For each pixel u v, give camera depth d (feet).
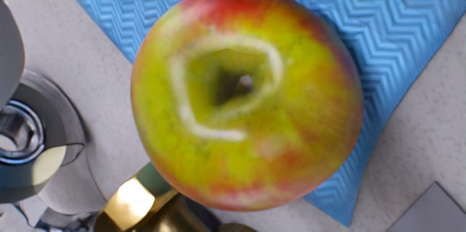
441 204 1.058
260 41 0.935
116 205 1.241
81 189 1.576
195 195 0.983
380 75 1.038
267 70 0.938
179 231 1.264
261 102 0.930
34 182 1.382
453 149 1.019
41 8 1.436
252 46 0.937
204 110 0.943
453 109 0.997
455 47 0.962
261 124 0.919
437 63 0.986
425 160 1.052
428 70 0.998
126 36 1.312
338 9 1.040
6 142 1.687
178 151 0.951
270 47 0.934
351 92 0.953
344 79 0.947
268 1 0.956
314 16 0.972
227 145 0.925
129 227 1.237
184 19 0.959
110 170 1.491
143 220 1.238
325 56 0.941
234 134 0.923
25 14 1.473
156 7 1.243
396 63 1.016
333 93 0.934
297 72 0.927
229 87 0.964
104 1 1.313
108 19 1.322
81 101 1.466
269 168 0.927
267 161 0.923
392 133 1.069
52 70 1.486
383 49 1.020
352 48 1.049
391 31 1.002
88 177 1.545
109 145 1.464
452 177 1.035
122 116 1.408
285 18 0.943
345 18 1.039
